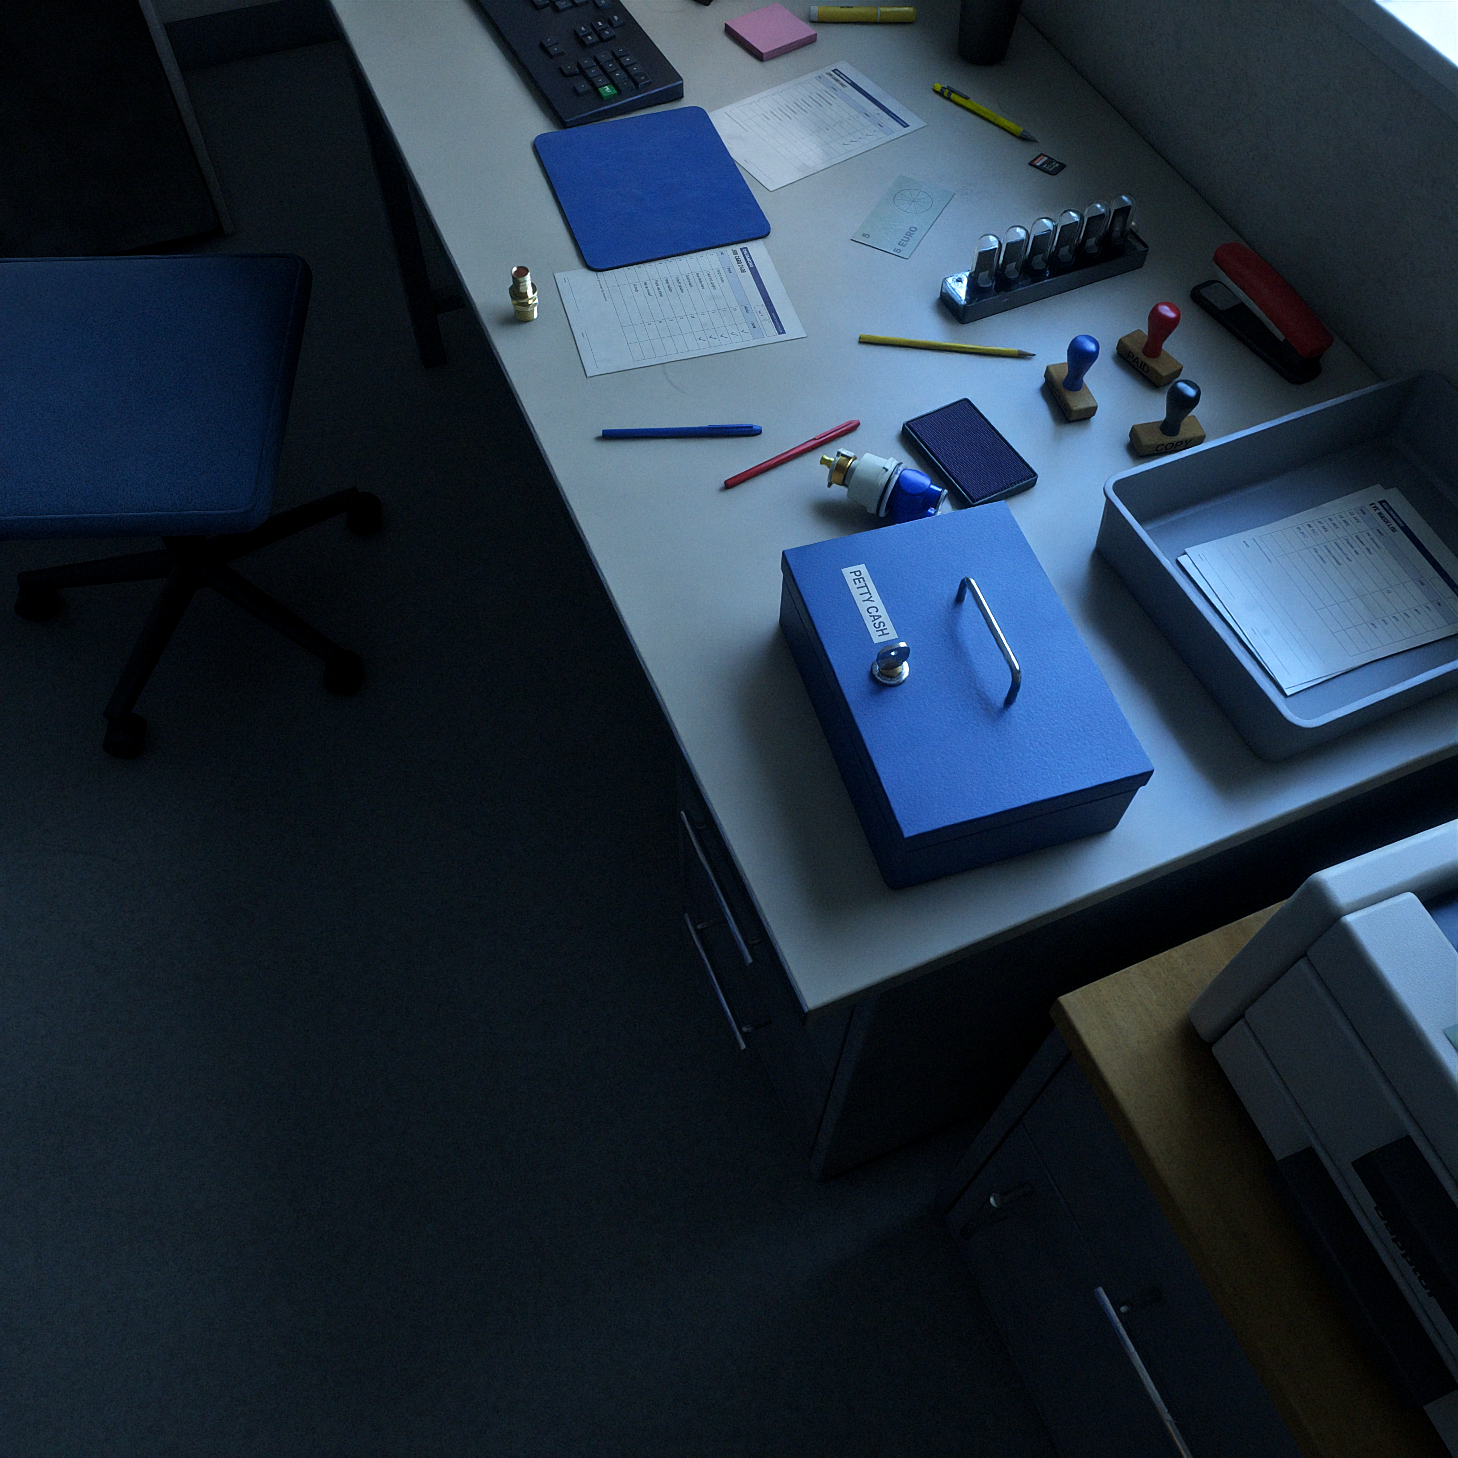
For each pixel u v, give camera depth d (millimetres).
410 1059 1562
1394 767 947
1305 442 1077
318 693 1846
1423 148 1056
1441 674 907
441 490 2061
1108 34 1369
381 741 1805
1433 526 1072
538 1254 1445
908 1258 1450
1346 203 1148
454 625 1916
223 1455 1334
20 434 1473
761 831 908
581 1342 1398
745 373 1158
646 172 1307
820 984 847
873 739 851
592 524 1058
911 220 1279
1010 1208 1183
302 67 2691
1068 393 1127
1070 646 895
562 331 1184
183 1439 1341
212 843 1714
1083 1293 1072
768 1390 1376
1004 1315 1322
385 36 1440
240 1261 1435
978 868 895
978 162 1335
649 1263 1442
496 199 1286
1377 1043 679
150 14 2044
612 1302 1420
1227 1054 831
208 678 1857
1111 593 1030
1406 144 1070
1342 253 1171
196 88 2643
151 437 1485
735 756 941
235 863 1699
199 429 1491
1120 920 1038
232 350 1550
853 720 860
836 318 1200
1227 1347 843
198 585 1835
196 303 1593
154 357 1553
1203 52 1250
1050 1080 997
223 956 1629
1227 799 929
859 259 1247
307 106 2616
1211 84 1254
